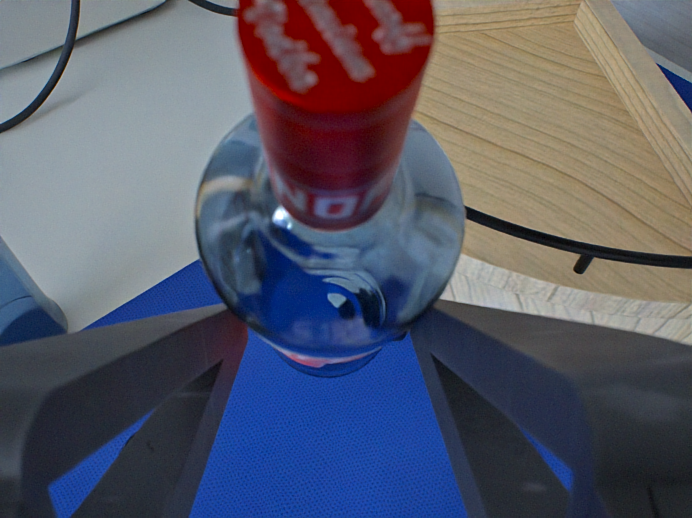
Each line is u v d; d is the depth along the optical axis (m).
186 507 0.096
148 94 0.427
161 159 0.391
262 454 0.282
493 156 0.272
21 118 0.402
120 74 0.439
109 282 0.336
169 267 0.343
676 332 0.253
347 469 0.279
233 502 0.270
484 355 0.082
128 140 0.400
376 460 0.282
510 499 0.088
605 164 0.271
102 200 0.370
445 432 0.107
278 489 0.273
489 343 0.079
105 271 0.340
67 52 0.400
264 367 0.308
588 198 0.259
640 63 0.287
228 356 0.118
